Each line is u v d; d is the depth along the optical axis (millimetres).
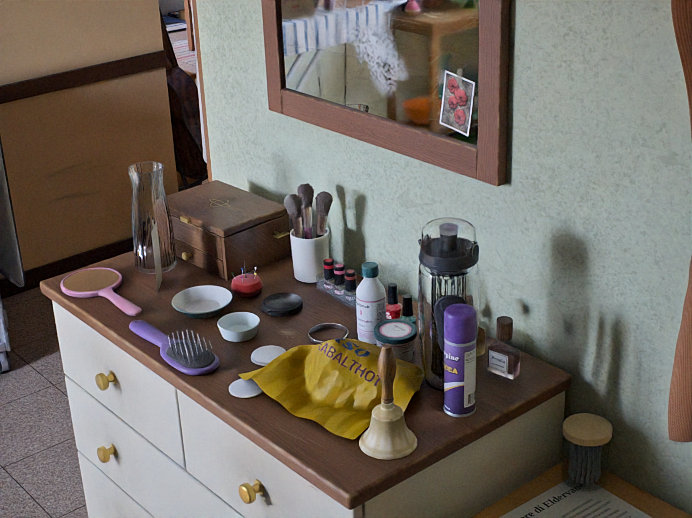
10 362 3486
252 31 2133
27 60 3802
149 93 4158
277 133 2170
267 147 2212
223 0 2178
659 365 1591
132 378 1923
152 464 1969
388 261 2015
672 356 1567
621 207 1559
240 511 1748
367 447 1536
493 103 1661
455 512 1634
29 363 3558
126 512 2143
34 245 4034
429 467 1559
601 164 1564
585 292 1661
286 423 1615
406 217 1938
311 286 2031
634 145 1509
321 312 1935
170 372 1766
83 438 2206
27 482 2961
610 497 1642
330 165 2066
